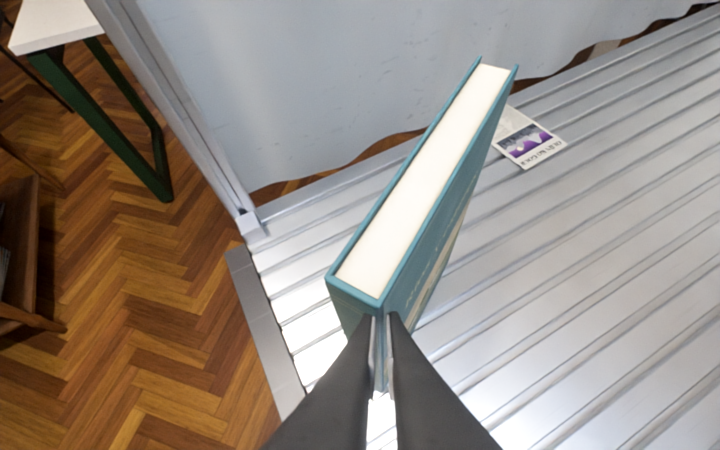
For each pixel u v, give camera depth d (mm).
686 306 342
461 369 323
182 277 1312
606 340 340
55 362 1155
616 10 580
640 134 500
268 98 366
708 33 618
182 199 1544
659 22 1255
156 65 258
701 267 377
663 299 360
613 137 484
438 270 292
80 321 1235
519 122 514
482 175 460
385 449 291
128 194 1585
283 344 350
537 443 296
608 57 596
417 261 143
